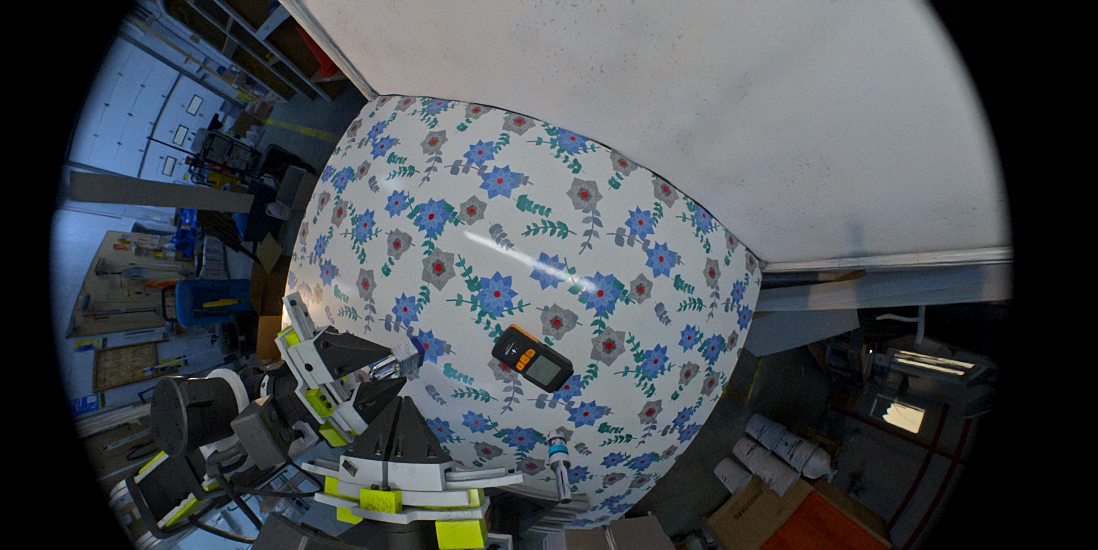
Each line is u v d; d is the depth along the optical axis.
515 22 0.140
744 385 1.043
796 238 0.192
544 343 0.333
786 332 0.691
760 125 0.114
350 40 0.148
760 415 0.968
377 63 0.230
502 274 0.336
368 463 0.075
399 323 0.334
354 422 0.117
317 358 0.099
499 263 0.336
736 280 0.335
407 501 0.063
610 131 0.300
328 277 0.336
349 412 0.115
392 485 0.069
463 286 0.335
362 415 0.124
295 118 1.125
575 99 0.255
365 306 0.335
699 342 0.332
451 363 0.332
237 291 0.789
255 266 0.699
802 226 0.162
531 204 0.339
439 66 0.242
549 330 0.334
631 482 0.322
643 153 0.305
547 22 0.132
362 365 0.131
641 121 0.239
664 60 0.126
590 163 0.340
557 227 0.338
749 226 0.276
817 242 0.151
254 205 0.717
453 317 0.334
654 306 0.334
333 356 0.111
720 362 0.330
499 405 0.330
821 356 0.782
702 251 0.336
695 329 0.333
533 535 1.006
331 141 1.101
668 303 0.334
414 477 0.078
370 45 0.174
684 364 0.331
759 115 0.105
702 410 0.327
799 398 1.020
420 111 0.345
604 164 0.340
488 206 0.339
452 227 0.338
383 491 0.060
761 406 1.032
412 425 0.115
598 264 0.336
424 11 0.120
